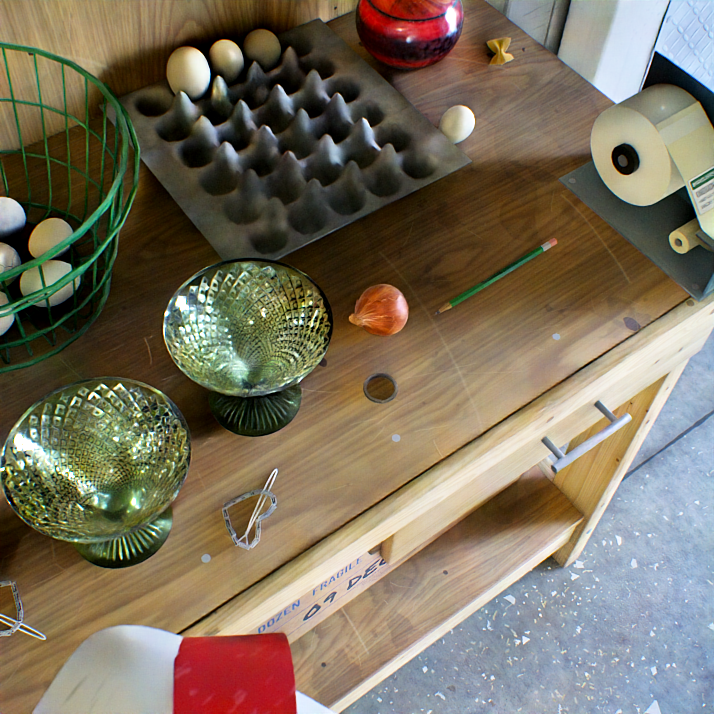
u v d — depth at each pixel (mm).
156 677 278
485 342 933
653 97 957
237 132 1064
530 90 1150
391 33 1082
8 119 1016
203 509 818
